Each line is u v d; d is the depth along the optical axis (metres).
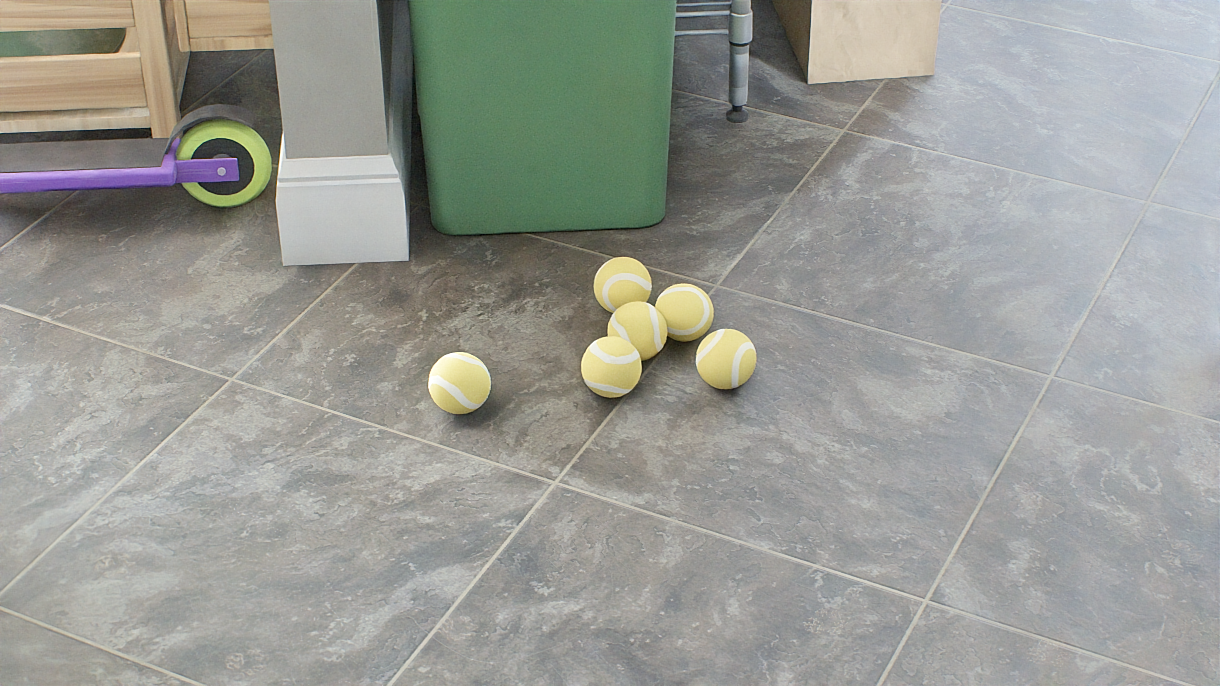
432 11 2.424
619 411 2.328
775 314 2.478
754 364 2.338
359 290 2.523
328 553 2.140
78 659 2.018
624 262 2.447
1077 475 2.233
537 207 2.598
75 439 2.293
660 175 2.590
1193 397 2.343
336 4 2.387
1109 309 2.482
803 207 2.669
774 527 2.168
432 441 2.287
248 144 2.626
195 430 2.305
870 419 2.314
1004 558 2.127
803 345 2.427
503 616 2.063
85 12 2.660
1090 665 2.003
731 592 2.089
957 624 2.050
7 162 2.613
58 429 2.308
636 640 2.035
